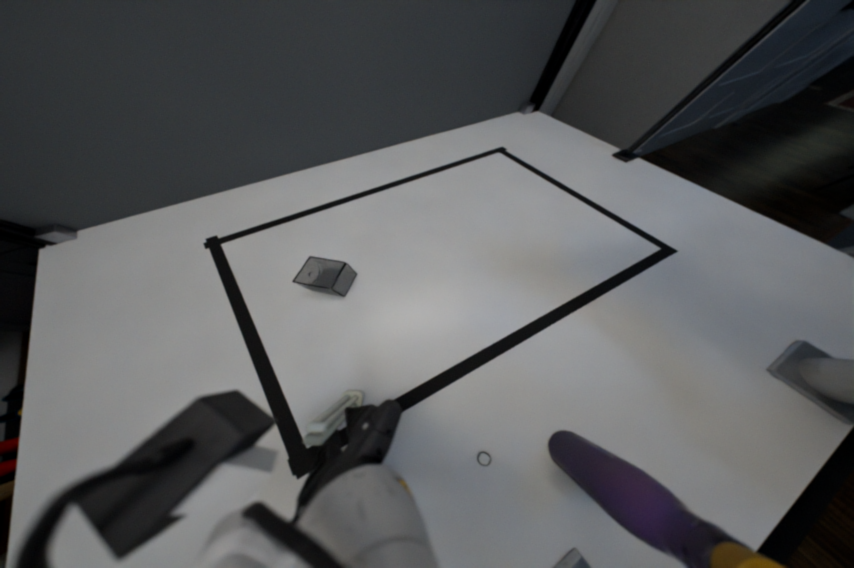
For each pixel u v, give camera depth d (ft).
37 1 0.933
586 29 4.286
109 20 1.042
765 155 6.418
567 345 1.327
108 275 1.549
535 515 0.957
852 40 5.784
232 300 1.458
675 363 1.279
